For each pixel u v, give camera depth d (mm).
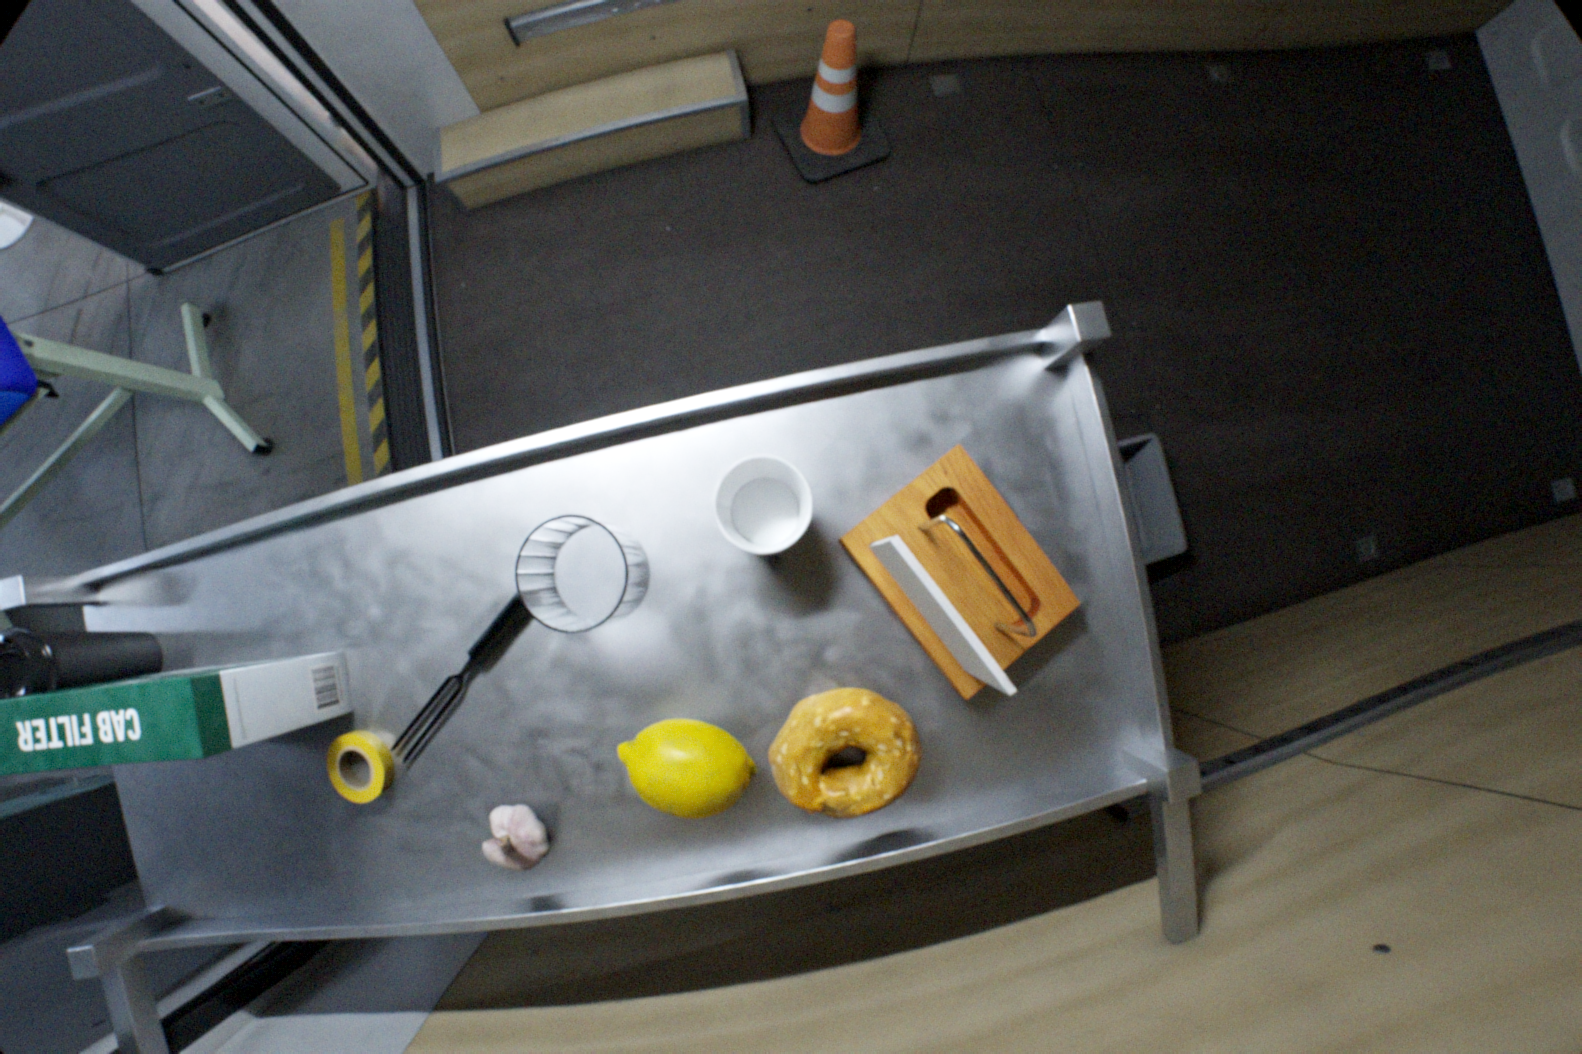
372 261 1828
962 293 1828
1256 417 1821
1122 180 1844
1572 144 1717
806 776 539
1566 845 435
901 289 1828
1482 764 614
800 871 536
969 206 1837
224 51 1163
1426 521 1813
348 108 1402
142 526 1798
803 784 540
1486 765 608
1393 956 382
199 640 578
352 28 1213
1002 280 1830
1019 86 1853
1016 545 555
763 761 577
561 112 1651
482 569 581
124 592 579
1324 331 1832
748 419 586
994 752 577
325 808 573
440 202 1835
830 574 582
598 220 1833
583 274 1827
